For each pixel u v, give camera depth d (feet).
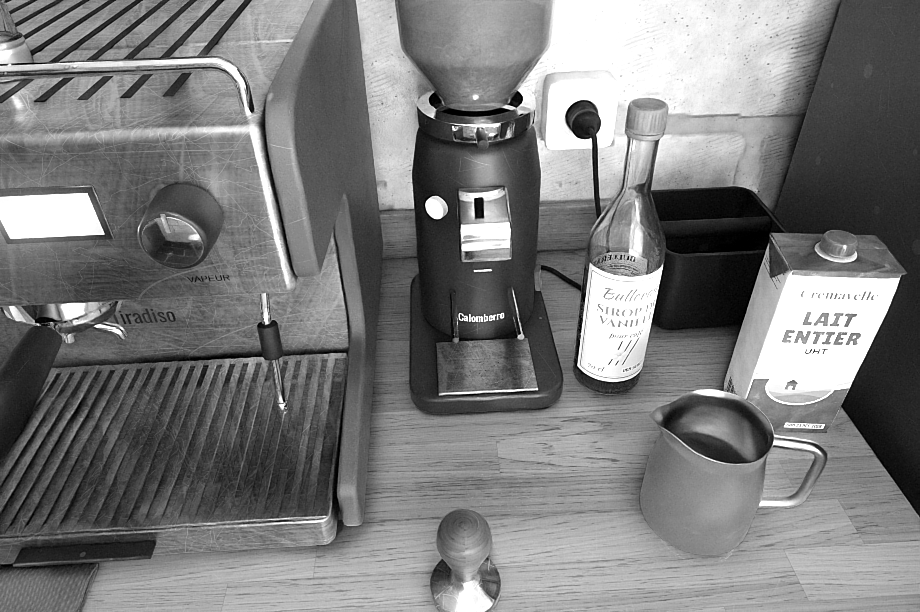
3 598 1.686
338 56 1.708
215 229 1.139
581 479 1.977
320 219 1.318
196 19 1.647
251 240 1.221
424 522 1.873
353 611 1.671
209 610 1.683
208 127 1.095
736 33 2.486
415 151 2.097
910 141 1.914
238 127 1.094
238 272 1.264
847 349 1.873
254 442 1.911
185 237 1.094
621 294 1.969
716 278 2.349
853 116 2.166
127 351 2.029
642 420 2.158
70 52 1.444
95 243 1.208
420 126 2.010
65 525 1.581
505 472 2.005
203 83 1.262
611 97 2.486
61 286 1.263
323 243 1.339
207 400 2.051
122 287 1.271
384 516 1.892
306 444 1.761
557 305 2.658
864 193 2.130
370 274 2.232
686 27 2.463
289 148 1.118
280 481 1.667
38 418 1.862
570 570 1.745
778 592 1.683
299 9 1.702
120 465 1.728
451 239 2.111
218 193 1.158
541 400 2.144
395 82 2.542
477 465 2.028
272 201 1.178
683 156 2.789
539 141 2.720
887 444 2.081
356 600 1.694
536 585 1.715
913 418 1.959
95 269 1.243
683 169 2.828
